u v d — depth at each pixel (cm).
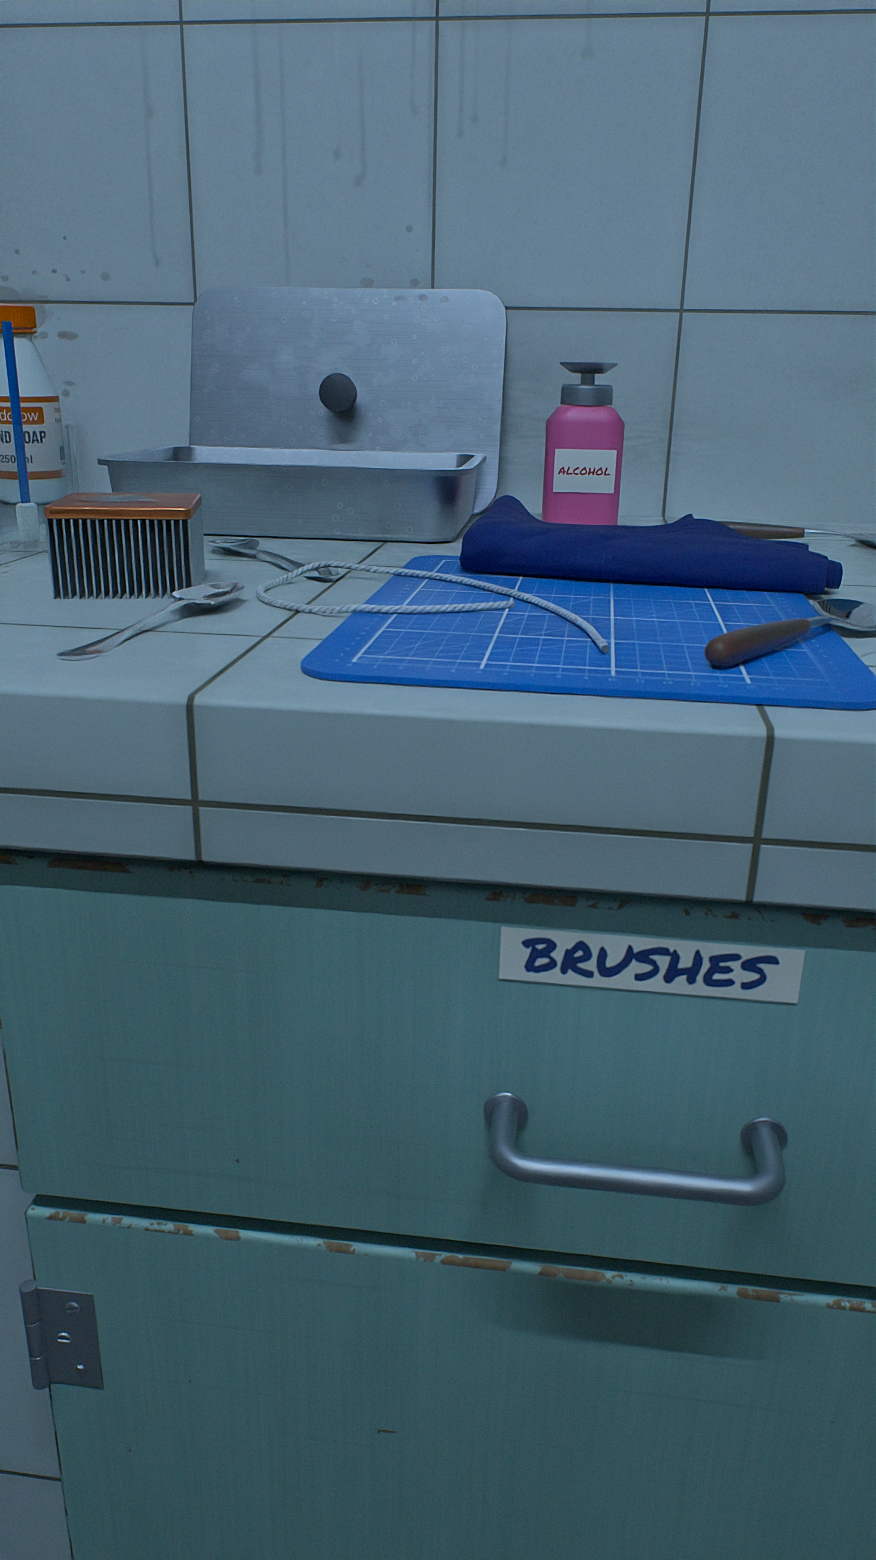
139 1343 51.5
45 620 50.8
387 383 91.9
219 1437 52.9
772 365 89.3
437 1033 43.6
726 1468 49.4
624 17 82.5
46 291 94.6
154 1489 54.7
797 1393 47.4
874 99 82.3
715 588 60.2
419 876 40.6
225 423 93.8
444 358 91.1
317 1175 46.8
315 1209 47.4
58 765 40.9
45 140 90.6
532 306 90.1
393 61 85.5
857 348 88.1
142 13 86.6
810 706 39.4
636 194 86.4
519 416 93.1
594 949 41.4
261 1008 44.3
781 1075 42.3
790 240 86.1
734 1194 39.8
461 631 48.8
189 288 93.0
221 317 92.9
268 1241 48.5
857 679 42.2
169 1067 45.9
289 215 90.1
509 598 56.3
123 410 97.2
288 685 41.1
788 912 40.3
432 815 39.6
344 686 41.1
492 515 65.8
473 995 42.8
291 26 85.5
